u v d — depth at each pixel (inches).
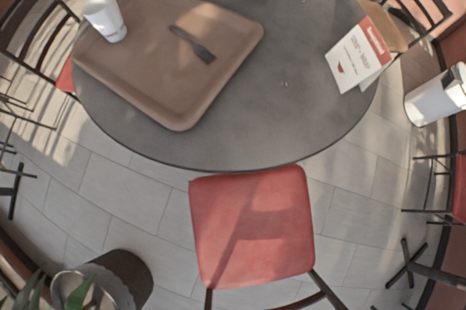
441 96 30.62
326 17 15.96
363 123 44.46
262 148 13.26
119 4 15.47
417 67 49.40
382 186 41.13
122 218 39.97
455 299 19.65
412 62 49.74
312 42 15.16
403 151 42.91
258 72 14.42
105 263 28.50
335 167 42.23
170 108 13.73
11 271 24.68
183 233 39.50
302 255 21.81
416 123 43.17
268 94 14.05
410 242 37.53
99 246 38.40
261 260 21.61
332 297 15.31
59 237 38.33
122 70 14.47
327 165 42.34
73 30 51.94
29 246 37.10
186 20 15.48
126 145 13.31
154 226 39.75
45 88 47.21
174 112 13.63
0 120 45.40
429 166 41.90
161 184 41.57
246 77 14.33
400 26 53.73
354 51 11.81
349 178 41.67
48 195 40.57
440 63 49.84
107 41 15.21
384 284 35.40
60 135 43.90
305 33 15.37
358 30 10.85
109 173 41.98
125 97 13.17
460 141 38.24
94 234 38.96
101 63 14.69
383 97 46.21
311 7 16.21
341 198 40.75
